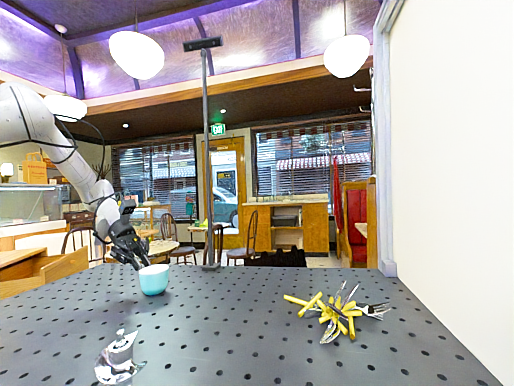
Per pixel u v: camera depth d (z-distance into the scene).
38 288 0.830
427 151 0.532
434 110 0.500
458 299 0.437
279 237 5.115
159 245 2.089
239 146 5.382
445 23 0.458
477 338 0.392
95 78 4.222
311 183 4.958
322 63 3.263
